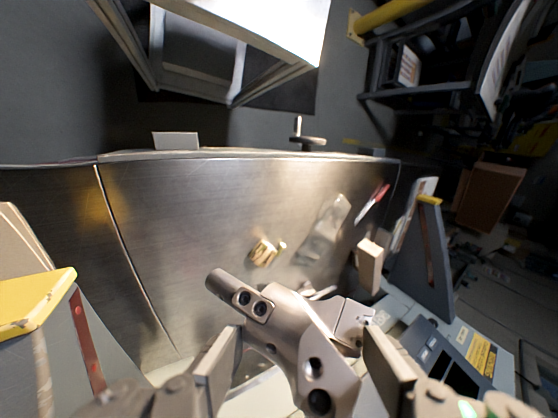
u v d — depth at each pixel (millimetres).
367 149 571
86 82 611
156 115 819
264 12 264
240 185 318
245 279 422
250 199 341
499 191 2035
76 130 657
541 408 997
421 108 2097
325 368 64
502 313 1701
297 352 70
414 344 419
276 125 1195
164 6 220
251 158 309
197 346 429
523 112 4923
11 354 105
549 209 3911
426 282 613
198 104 902
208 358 62
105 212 220
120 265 257
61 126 621
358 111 1537
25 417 106
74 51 558
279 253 434
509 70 898
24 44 506
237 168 302
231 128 1050
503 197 2024
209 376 54
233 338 78
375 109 1643
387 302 654
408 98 1539
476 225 2566
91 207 207
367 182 531
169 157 243
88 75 606
